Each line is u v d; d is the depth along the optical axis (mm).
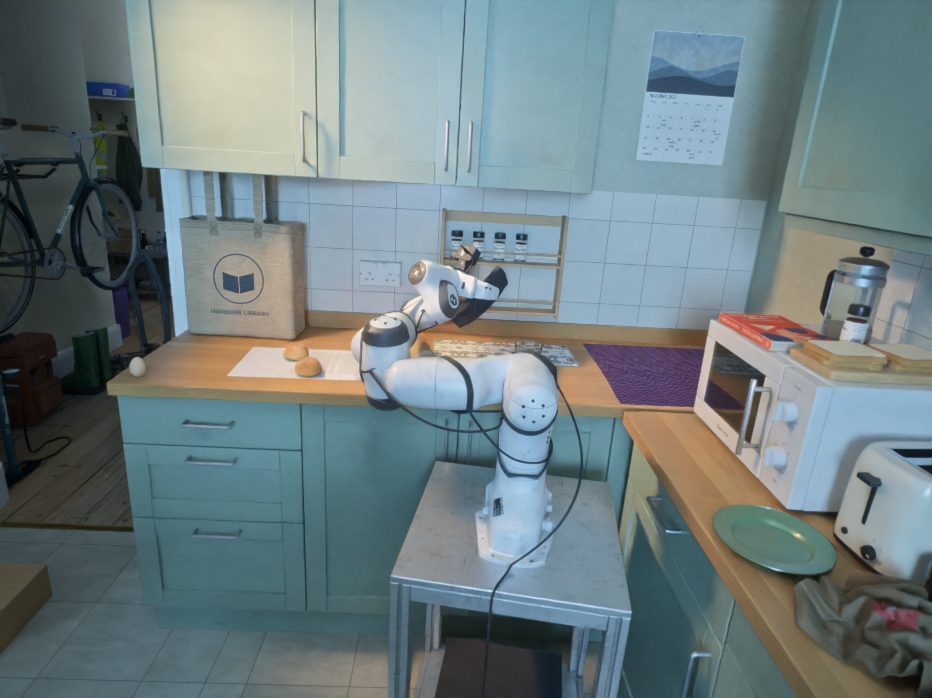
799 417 1096
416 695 1580
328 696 1717
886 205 1063
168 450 1650
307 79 1609
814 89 1294
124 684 1715
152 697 1681
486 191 2016
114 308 4471
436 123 1658
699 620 1155
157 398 1602
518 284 2116
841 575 966
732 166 2015
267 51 1593
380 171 1686
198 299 1926
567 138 1677
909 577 929
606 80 1925
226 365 1714
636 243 2081
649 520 1450
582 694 1613
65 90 3728
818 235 1765
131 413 1613
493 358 1241
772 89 1944
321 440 1650
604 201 2035
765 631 857
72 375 3604
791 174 1366
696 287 2134
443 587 1131
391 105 1641
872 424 1069
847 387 1048
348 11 1568
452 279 1692
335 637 1926
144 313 5351
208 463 1622
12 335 2644
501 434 1239
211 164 1670
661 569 1380
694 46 1892
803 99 1333
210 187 1815
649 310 2156
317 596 1810
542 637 1964
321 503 1711
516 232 2060
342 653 1866
